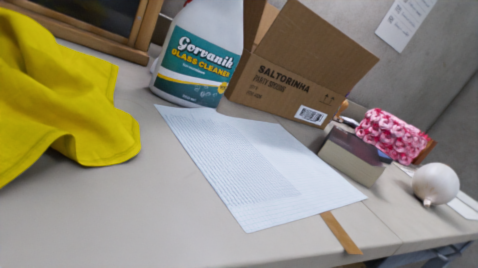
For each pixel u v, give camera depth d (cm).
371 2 88.9
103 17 43.6
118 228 16.8
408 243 35.7
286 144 46.1
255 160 34.6
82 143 21.4
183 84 36.9
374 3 89.7
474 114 142.4
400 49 107.8
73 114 20.8
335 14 85.4
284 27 47.7
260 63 51.4
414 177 56.1
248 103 55.4
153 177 22.5
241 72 51.0
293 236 24.6
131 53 44.6
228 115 45.2
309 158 45.4
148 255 16.1
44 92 20.0
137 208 18.8
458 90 147.7
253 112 54.0
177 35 34.2
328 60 56.8
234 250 19.7
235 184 27.4
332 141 47.4
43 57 21.4
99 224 16.4
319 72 58.6
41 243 13.9
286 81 56.5
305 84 59.4
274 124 53.3
